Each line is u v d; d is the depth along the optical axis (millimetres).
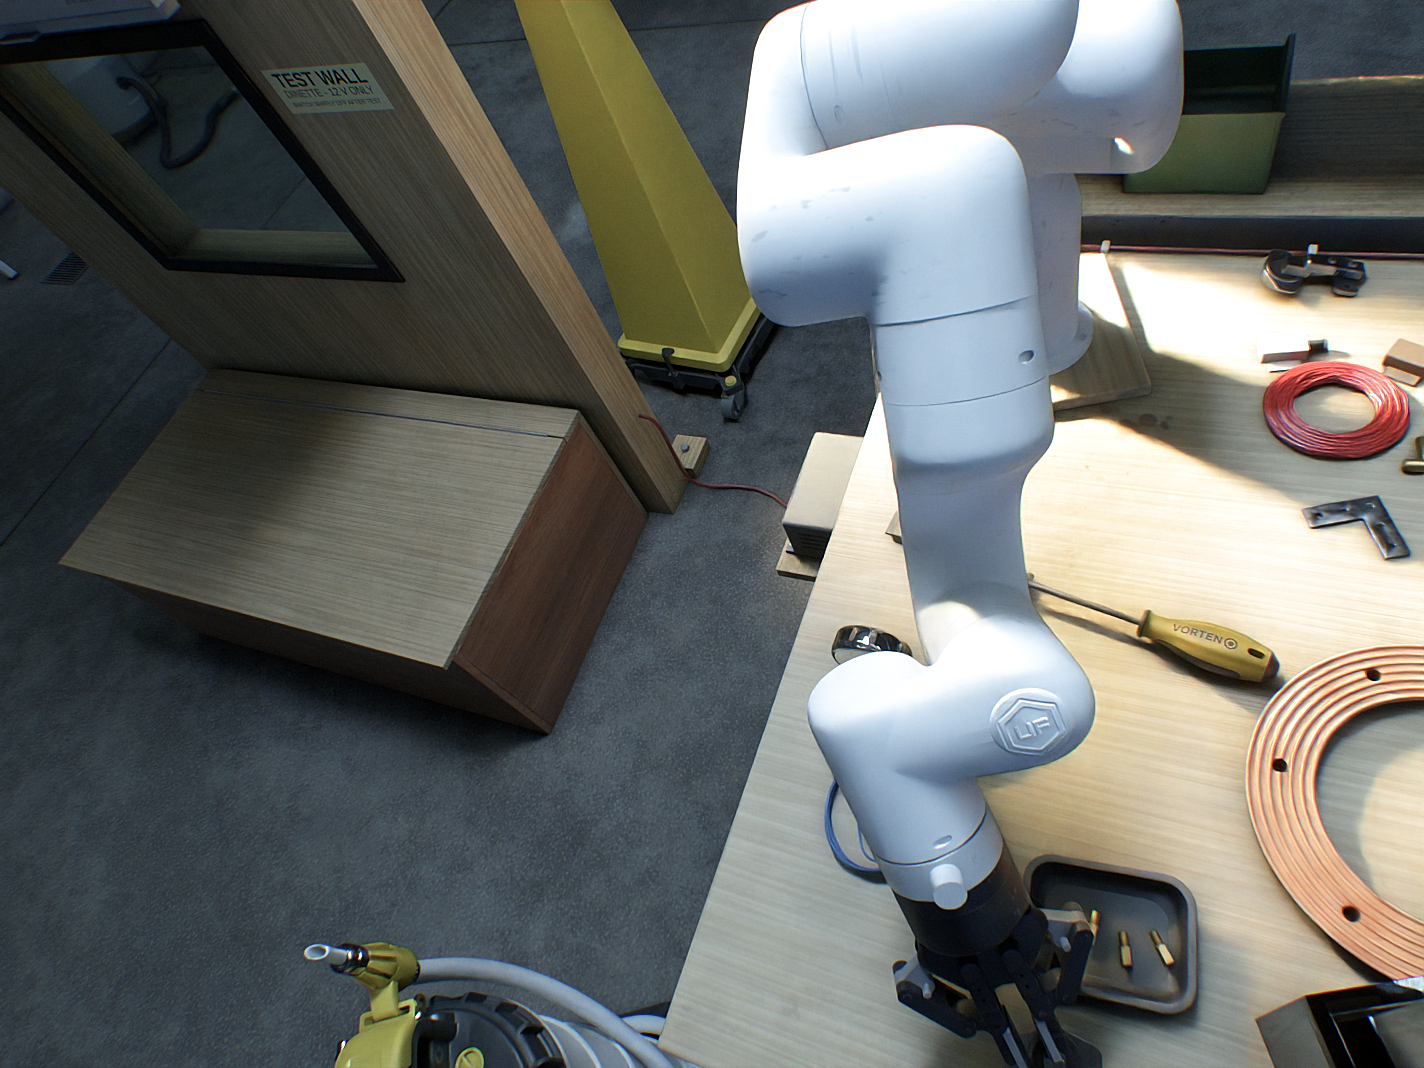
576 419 1805
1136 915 661
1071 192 797
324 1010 1694
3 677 2425
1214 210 984
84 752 2203
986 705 472
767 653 1848
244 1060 1684
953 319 423
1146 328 948
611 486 1958
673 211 1913
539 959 1638
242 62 1299
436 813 1855
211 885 1906
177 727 2166
